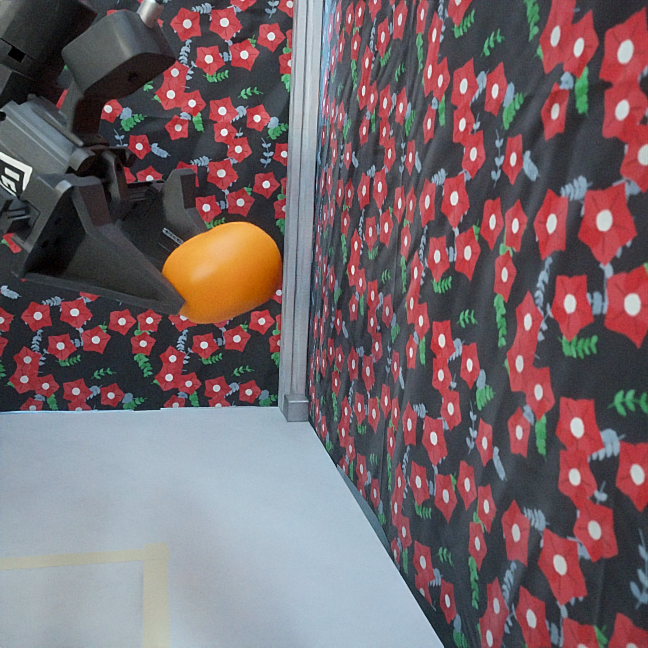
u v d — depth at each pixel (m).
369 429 0.692
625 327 0.322
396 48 0.616
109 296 0.393
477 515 0.464
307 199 0.881
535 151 0.391
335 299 0.788
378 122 0.660
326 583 0.563
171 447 0.809
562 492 0.365
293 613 0.524
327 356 0.820
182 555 0.592
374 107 0.670
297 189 0.875
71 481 0.714
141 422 0.879
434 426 0.530
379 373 0.663
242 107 0.875
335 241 0.787
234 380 0.944
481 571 0.457
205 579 0.560
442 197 0.511
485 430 0.453
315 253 0.906
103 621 0.504
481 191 0.462
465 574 0.484
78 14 0.418
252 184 0.896
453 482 0.504
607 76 0.329
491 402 0.445
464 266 0.485
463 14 0.479
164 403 0.932
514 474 0.412
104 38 0.385
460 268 0.490
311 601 0.539
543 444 0.380
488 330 0.451
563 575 0.366
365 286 0.699
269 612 0.523
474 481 0.470
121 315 0.893
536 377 0.387
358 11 0.708
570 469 0.359
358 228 0.716
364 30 0.693
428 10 0.540
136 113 0.849
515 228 0.414
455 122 0.492
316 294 0.896
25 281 0.866
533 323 0.391
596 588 0.344
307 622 0.514
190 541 0.614
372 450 0.684
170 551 0.597
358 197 0.715
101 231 0.377
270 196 0.903
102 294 0.393
